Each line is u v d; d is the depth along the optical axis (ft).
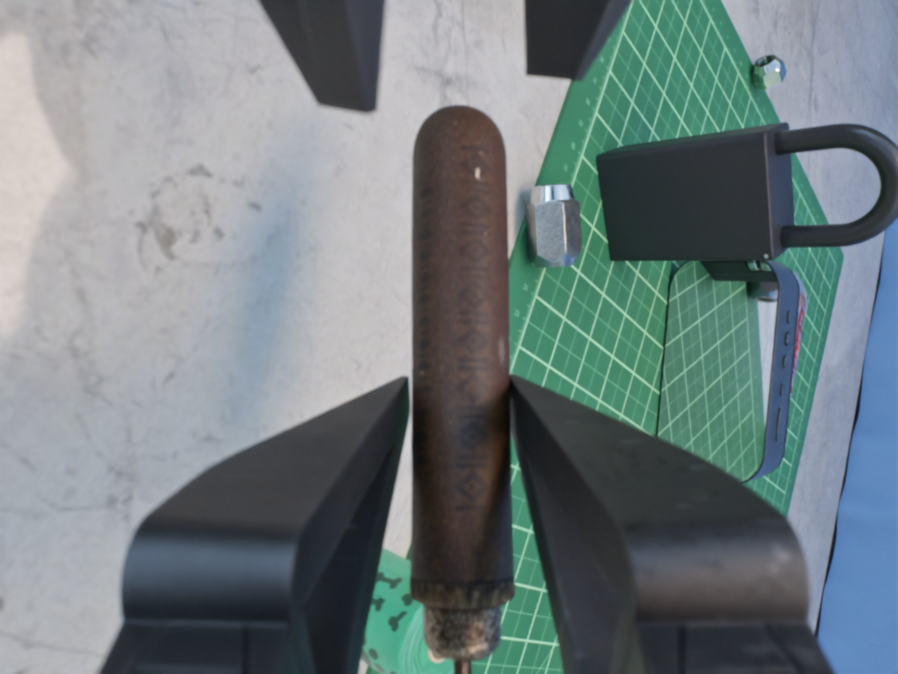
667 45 1.188
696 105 1.285
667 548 0.228
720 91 1.355
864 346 2.383
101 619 0.588
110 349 0.576
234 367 0.660
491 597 0.401
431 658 0.601
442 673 0.617
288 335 0.700
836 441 2.223
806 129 0.858
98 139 0.554
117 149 0.566
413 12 0.782
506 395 0.440
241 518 0.245
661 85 1.184
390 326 0.798
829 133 0.834
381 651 0.593
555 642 1.092
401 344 0.813
